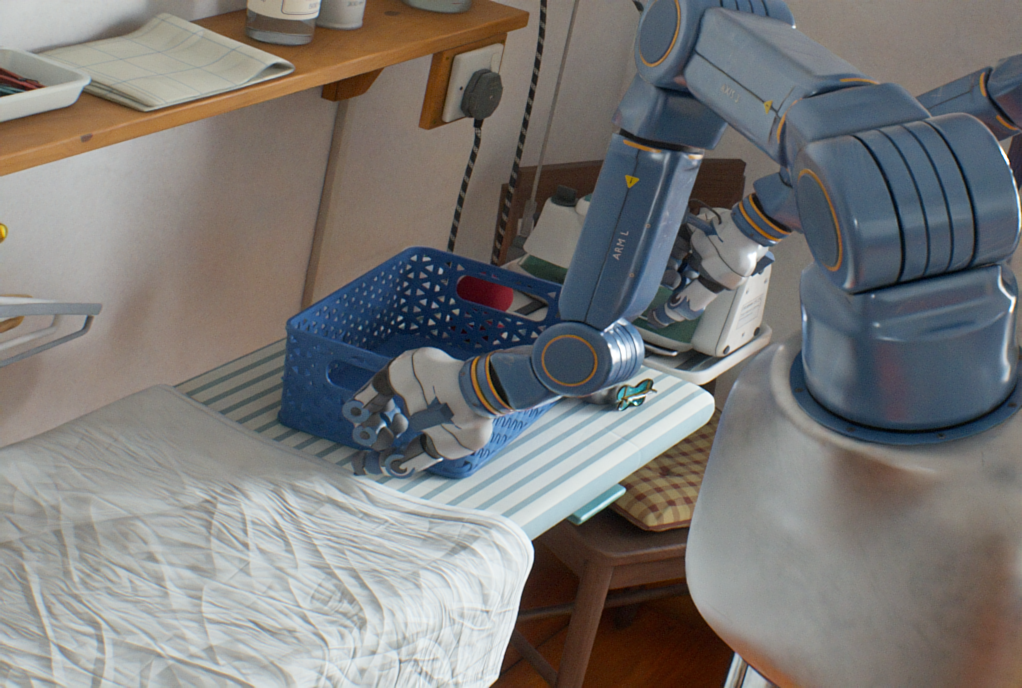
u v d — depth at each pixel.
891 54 2.895
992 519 1.350
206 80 1.952
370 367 1.920
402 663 1.716
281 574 1.731
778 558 1.480
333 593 1.715
